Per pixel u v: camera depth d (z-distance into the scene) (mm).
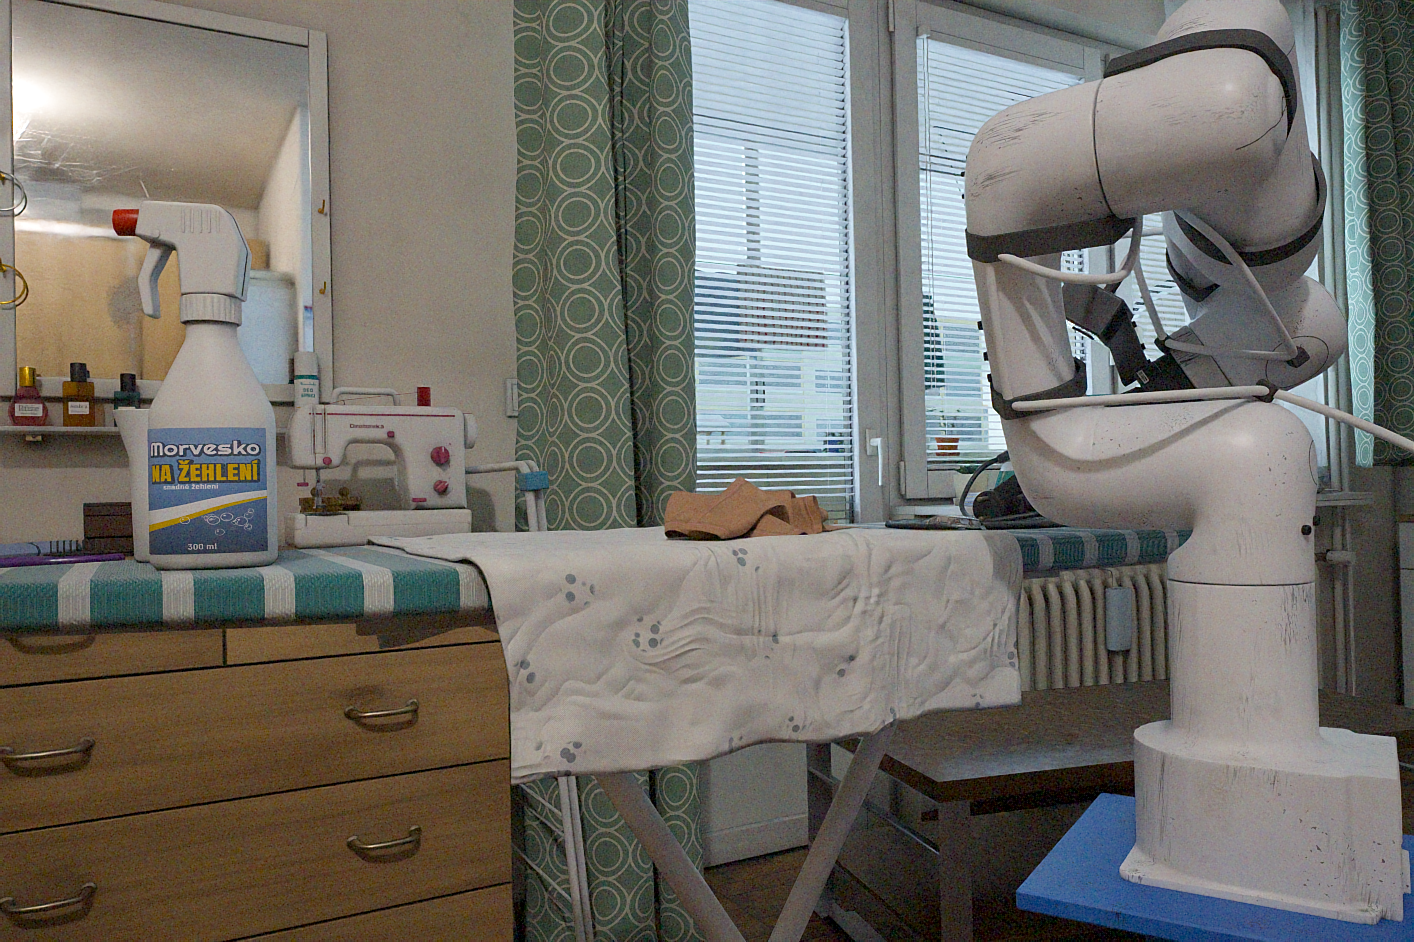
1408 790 3043
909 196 2878
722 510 803
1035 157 583
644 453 2144
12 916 1399
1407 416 3213
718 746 639
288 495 2008
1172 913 555
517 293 1970
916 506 2793
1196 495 606
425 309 2143
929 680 726
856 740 2030
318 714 1594
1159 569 3070
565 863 1881
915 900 1919
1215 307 751
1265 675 586
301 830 1578
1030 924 1804
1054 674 2814
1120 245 3294
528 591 587
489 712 1724
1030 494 674
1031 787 1764
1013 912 1855
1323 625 3650
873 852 2174
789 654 670
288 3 2026
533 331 1955
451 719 1693
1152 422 628
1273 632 586
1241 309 728
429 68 2158
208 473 616
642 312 2139
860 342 2785
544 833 1899
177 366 623
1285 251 647
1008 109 609
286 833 1568
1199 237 667
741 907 2300
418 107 2145
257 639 1554
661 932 1978
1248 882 569
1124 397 594
